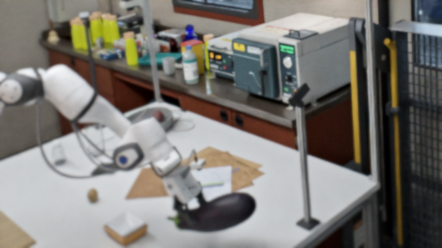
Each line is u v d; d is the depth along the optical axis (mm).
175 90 3183
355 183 2098
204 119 2772
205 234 1849
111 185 2201
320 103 2658
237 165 2285
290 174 2194
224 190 2102
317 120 2624
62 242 1857
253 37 2717
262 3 3380
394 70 2550
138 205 2047
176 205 1688
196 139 2556
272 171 2226
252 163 2298
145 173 2275
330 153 2722
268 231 1843
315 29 2724
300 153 1808
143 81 3406
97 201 2093
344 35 2787
